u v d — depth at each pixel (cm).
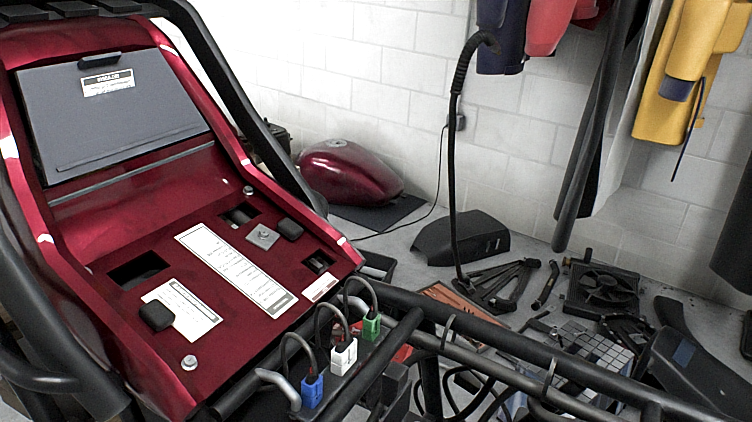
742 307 220.2
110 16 60.9
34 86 50.3
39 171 59.5
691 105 159.5
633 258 240.3
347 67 299.2
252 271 58.5
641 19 184.9
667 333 159.7
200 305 52.7
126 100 57.6
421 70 271.3
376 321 56.7
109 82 55.9
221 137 66.8
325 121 324.3
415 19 263.2
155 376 44.4
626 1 162.8
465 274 225.6
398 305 64.6
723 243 185.0
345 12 286.6
